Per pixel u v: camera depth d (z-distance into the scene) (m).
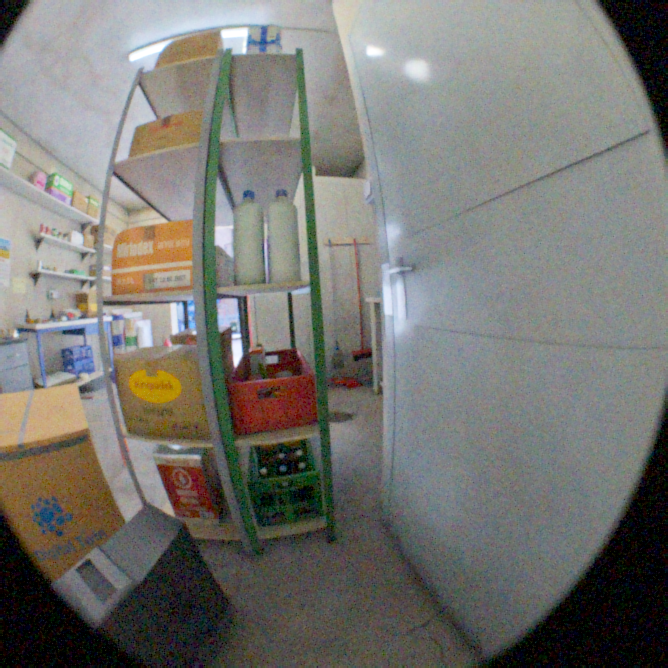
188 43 0.651
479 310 0.341
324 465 0.621
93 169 1.852
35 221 1.021
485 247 0.320
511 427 0.233
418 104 0.434
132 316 2.920
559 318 0.172
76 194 1.596
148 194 0.798
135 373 0.526
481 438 0.298
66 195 1.397
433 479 0.418
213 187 0.605
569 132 0.113
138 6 0.527
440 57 0.316
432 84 0.368
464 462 0.328
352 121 2.300
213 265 0.593
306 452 1.003
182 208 1.033
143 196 0.799
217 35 0.686
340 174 3.592
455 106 0.324
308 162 0.677
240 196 1.039
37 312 1.077
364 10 0.551
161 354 0.623
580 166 0.112
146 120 1.608
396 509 0.574
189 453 0.604
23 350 0.622
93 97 0.963
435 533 0.350
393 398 0.666
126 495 0.608
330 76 1.648
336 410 1.818
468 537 0.241
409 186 0.534
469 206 0.346
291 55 0.704
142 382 0.529
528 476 0.166
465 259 0.373
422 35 0.340
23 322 0.817
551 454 0.137
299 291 1.095
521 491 0.167
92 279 2.127
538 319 0.211
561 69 0.082
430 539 0.360
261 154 0.730
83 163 1.634
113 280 0.552
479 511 0.244
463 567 0.208
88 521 0.210
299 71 0.698
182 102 0.807
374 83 0.621
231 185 0.915
